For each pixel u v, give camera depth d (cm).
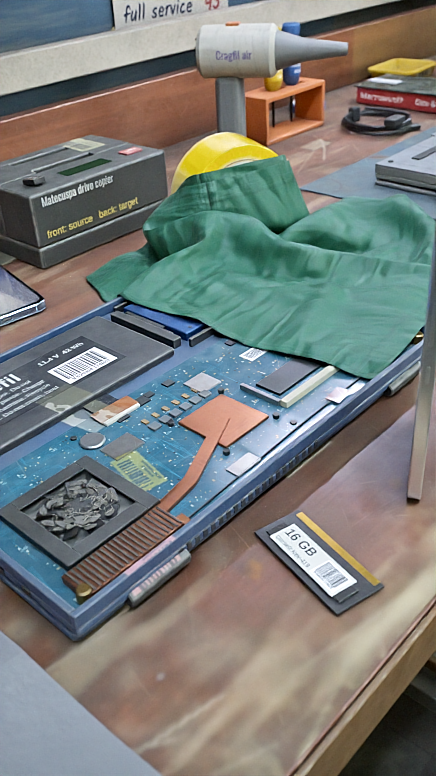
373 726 34.0
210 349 54.3
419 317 55.4
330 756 30.9
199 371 51.8
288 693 32.3
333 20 125.2
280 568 38.3
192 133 106.8
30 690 33.0
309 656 33.8
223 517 40.1
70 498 40.8
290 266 63.1
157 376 51.8
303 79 107.1
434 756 106.9
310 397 48.4
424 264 61.2
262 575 38.0
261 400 48.5
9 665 33.9
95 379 50.7
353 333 53.7
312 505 42.1
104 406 48.7
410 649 34.3
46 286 68.3
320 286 58.3
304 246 62.7
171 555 37.7
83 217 72.5
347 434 47.4
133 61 95.0
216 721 31.4
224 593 37.2
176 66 103.6
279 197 67.8
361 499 42.3
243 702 32.1
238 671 33.4
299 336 53.2
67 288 67.7
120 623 36.0
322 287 57.9
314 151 98.6
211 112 108.1
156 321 57.0
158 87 99.4
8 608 37.1
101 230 74.7
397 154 86.8
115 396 50.0
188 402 48.7
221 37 84.8
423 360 36.4
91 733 31.1
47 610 35.6
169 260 62.2
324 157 96.2
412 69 135.1
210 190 65.4
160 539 37.8
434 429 47.3
